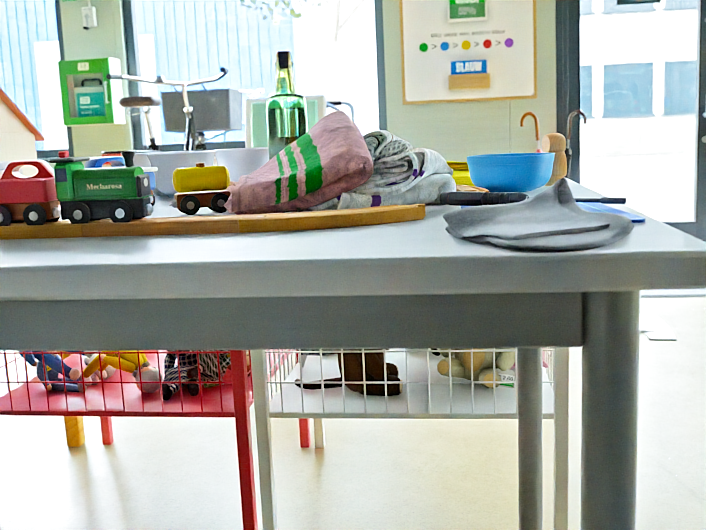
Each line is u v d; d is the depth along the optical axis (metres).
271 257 0.540
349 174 0.832
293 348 0.585
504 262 0.505
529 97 4.696
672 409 2.267
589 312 0.552
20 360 3.100
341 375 1.610
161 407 1.574
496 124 4.763
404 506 1.755
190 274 0.534
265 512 1.542
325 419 2.316
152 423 2.343
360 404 1.542
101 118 4.904
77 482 1.952
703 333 3.054
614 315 0.542
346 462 2.005
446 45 4.709
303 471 1.962
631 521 0.570
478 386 1.618
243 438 1.522
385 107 4.872
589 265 0.499
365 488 1.853
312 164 0.831
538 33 4.645
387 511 1.735
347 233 0.651
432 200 0.851
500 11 4.637
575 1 4.707
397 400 1.556
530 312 0.557
